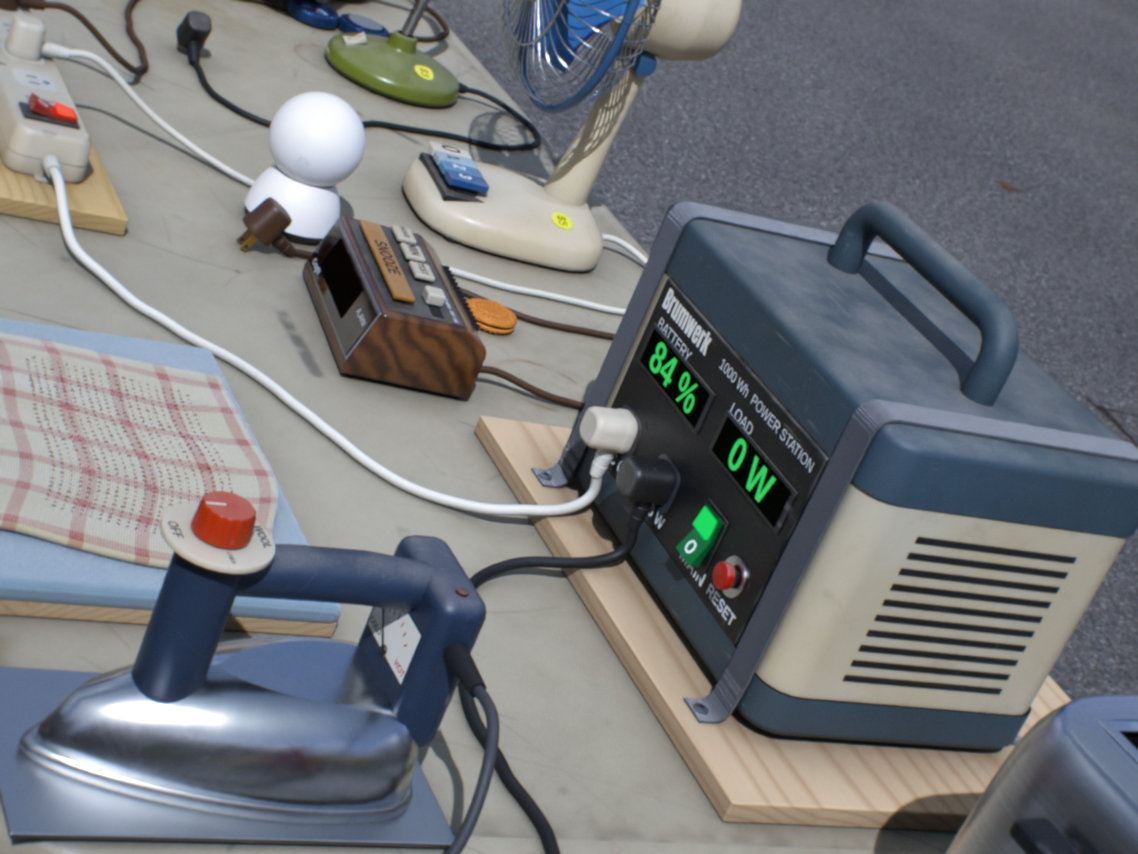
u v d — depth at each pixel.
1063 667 3.273
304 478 1.311
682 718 1.194
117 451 1.201
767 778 1.171
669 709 1.201
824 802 1.172
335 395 1.433
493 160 2.029
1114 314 5.239
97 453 1.190
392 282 1.477
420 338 1.460
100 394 1.254
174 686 0.959
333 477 1.327
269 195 1.634
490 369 1.531
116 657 1.067
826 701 1.197
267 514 1.197
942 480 1.135
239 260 1.578
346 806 1.001
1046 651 1.250
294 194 1.631
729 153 5.238
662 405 1.316
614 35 1.798
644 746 1.181
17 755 0.959
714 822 1.139
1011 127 6.810
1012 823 0.937
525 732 1.147
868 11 7.708
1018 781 0.977
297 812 0.987
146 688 0.961
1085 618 3.476
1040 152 6.632
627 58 1.801
